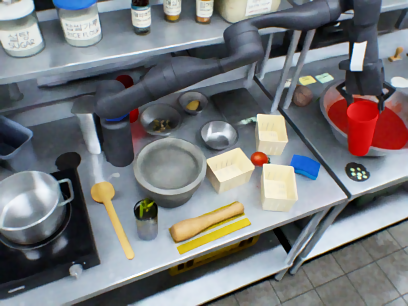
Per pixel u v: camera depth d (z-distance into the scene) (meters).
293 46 1.226
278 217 1.141
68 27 0.935
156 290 1.579
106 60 0.963
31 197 1.061
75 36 0.953
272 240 1.771
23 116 1.295
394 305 1.810
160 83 0.957
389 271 1.928
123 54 0.974
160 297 1.560
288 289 1.833
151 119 1.389
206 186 1.205
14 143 1.237
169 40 1.031
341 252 1.985
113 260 1.018
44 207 1.041
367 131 1.050
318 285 1.856
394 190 1.945
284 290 1.829
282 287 1.838
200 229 1.048
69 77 1.518
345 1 0.906
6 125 1.178
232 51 0.912
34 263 0.934
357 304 1.803
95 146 1.235
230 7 1.066
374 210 1.921
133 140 1.323
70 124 1.359
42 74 0.919
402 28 1.983
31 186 1.060
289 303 1.788
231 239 1.082
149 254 1.036
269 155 1.312
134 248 1.045
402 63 1.756
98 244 1.047
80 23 0.926
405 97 1.397
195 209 1.144
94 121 1.145
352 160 1.319
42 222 0.922
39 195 1.067
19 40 0.896
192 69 0.932
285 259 1.682
